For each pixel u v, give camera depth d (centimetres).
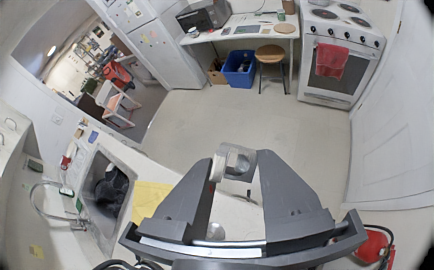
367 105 69.5
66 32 195.9
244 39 155.5
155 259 6.7
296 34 78.4
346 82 95.0
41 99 71.1
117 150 64.9
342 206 75.0
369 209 41.2
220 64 187.1
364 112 74.2
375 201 39.5
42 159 77.2
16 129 33.5
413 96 19.6
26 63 89.2
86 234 47.8
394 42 25.4
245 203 34.8
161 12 103.6
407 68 20.6
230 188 123.7
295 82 144.7
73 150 78.7
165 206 9.5
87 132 93.4
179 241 6.3
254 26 98.5
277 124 133.1
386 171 38.0
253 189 115.8
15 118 40.0
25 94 54.8
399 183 24.8
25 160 53.3
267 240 5.0
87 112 225.4
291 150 117.3
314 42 66.0
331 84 95.6
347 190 78.2
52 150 87.3
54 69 341.5
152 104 224.1
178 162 156.5
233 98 167.1
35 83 61.6
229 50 181.6
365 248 21.6
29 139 64.0
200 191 10.1
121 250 39.4
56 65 344.1
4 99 34.1
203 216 9.4
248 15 113.0
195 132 165.8
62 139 96.6
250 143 135.6
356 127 86.8
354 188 68.6
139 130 208.2
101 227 50.1
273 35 86.0
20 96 50.2
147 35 122.9
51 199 50.8
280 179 8.8
